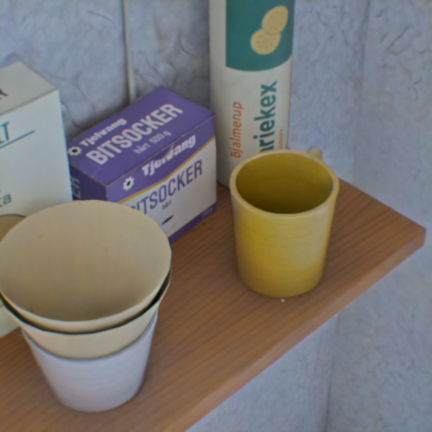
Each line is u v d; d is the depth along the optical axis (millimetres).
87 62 746
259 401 1202
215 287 754
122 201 718
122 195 715
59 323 589
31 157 654
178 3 784
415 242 797
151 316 629
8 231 671
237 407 1169
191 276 763
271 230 700
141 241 659
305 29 917
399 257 789
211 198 804
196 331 722
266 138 800
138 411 671
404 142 1024
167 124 747
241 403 1172
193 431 1122
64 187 688
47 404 675
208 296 747
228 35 745
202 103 863
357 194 831
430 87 965
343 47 974
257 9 725
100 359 625
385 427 1279
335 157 1060
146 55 786
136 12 757
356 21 969
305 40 925
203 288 754
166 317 732
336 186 713
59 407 673
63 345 609
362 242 789
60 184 684
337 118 1027
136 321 604
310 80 961
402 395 1223
